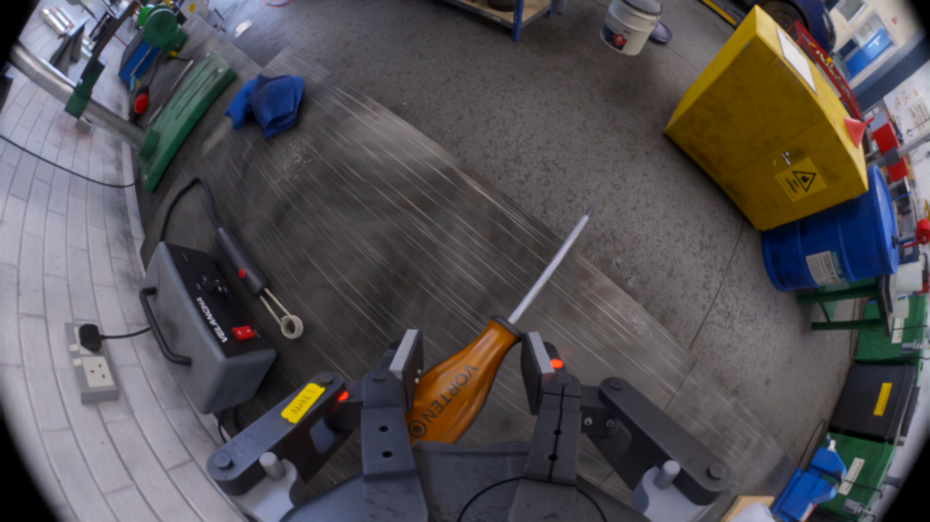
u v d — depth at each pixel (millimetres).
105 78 507
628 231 1286
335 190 434
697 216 1286
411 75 1528
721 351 1119
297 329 364
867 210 404
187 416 307
